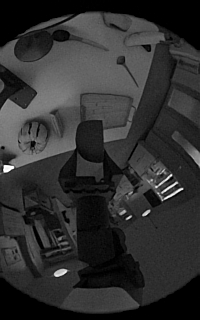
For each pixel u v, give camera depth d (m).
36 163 1.177
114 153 2.216
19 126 0.204
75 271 1.068
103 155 0.171
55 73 0.147
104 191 0.130
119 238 0.112
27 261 0.824
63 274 0.915
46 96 0.193
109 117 0.392
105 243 0.079
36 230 2.376
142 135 2.281
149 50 0.121
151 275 0.332
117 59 0.165
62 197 2.639
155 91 1.164
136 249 1.274
